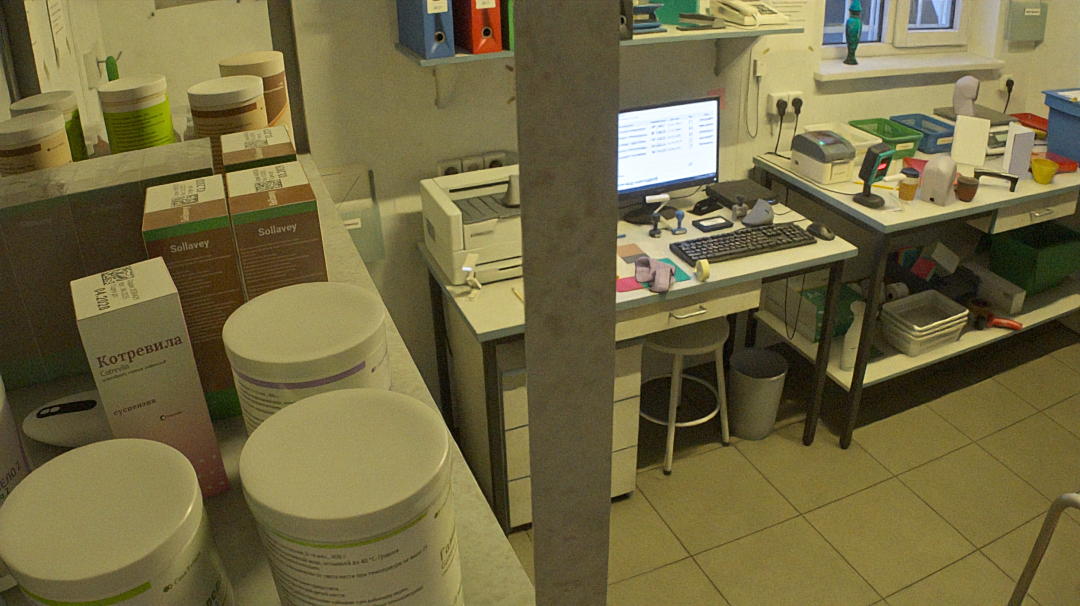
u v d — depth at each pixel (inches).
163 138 33.04
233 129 29.95
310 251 22.72
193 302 22.01
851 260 131.11
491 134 98.37
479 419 98.06
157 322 18.26
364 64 89.00
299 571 14.21
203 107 29.47
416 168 96.65
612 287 10.89
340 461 14.73
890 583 85.87
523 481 92.71
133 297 18.10
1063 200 103.99
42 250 23.91
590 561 13.11
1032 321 117.15
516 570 18.47
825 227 96.98
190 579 13.58
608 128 9.85
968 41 129.04
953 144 105.26
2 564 17.13
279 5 43.42
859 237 129.60
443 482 14.79
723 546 93.02
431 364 109.14
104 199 24.08
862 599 84.21
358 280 31.84
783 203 120.26
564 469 11.98
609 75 9.55
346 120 90.98
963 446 106.34
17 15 38.00
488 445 96.47
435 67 91.71
